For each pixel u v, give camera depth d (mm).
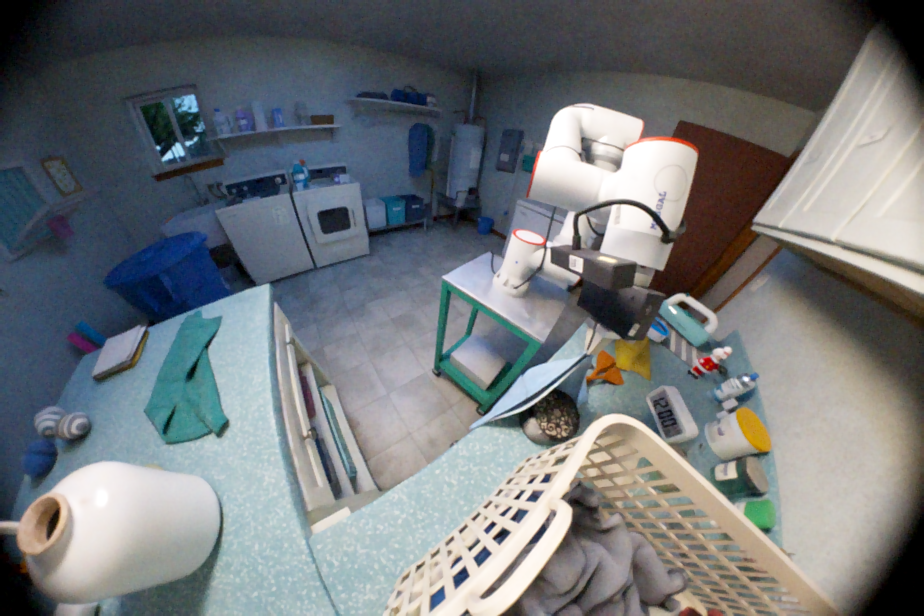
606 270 152
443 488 260
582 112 362
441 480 269
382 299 1846
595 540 143
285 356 516
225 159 1331
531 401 309
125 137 627
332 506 330
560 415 304
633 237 167
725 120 720
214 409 255
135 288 564
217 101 991
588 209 181
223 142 1215
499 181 2875
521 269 627
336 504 351
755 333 421
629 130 336
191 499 130
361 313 1684
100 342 563
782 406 210
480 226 3192
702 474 239
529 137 2185
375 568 166
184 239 867
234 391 309
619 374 436
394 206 2580
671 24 438
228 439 243
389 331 1575
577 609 80
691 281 1296
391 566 171
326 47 1212
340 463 576
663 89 948
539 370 358
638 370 452
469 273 773
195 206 1360
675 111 968
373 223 2561
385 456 921
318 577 144
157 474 113
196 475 183
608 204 161
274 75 1143
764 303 435
